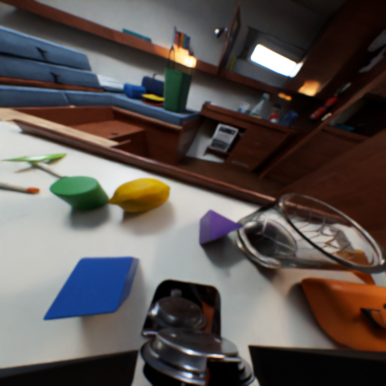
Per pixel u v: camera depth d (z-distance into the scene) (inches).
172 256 4.69
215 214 5.01
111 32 39.65
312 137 50.83
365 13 33.55
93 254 4.17
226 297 4.10
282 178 71.37
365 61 39.52
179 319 3.46
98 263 2.94
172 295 3.81
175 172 7.97
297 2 39.95
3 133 8.03
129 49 45.91
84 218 5.02
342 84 44.56
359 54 38.79
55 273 3.61
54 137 8.35
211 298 3.97
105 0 38.15
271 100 59.79
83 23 37.85
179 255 4.77
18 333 2.74
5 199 4.88
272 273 5.07
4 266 3.48
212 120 65.72
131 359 2.07
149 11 40.36
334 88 45.82
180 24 42.69
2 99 23.06
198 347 2.12
